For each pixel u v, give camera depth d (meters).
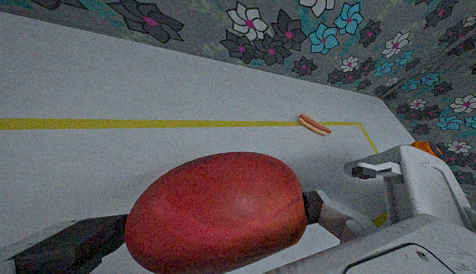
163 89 0.280
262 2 0.303
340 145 0.449
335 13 0.364
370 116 0.698
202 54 0.374
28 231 0.137
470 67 0.586
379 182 0.436
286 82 0.509
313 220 0.073
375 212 0.359
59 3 0.234
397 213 0.114
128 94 0.245
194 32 0.323
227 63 0.415
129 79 0.260
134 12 0.267
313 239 0.254
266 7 0.313
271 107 0.398
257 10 0.314
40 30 0.237
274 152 0.319
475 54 0.569
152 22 0.287
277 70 0.494
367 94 0.862
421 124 0.768
